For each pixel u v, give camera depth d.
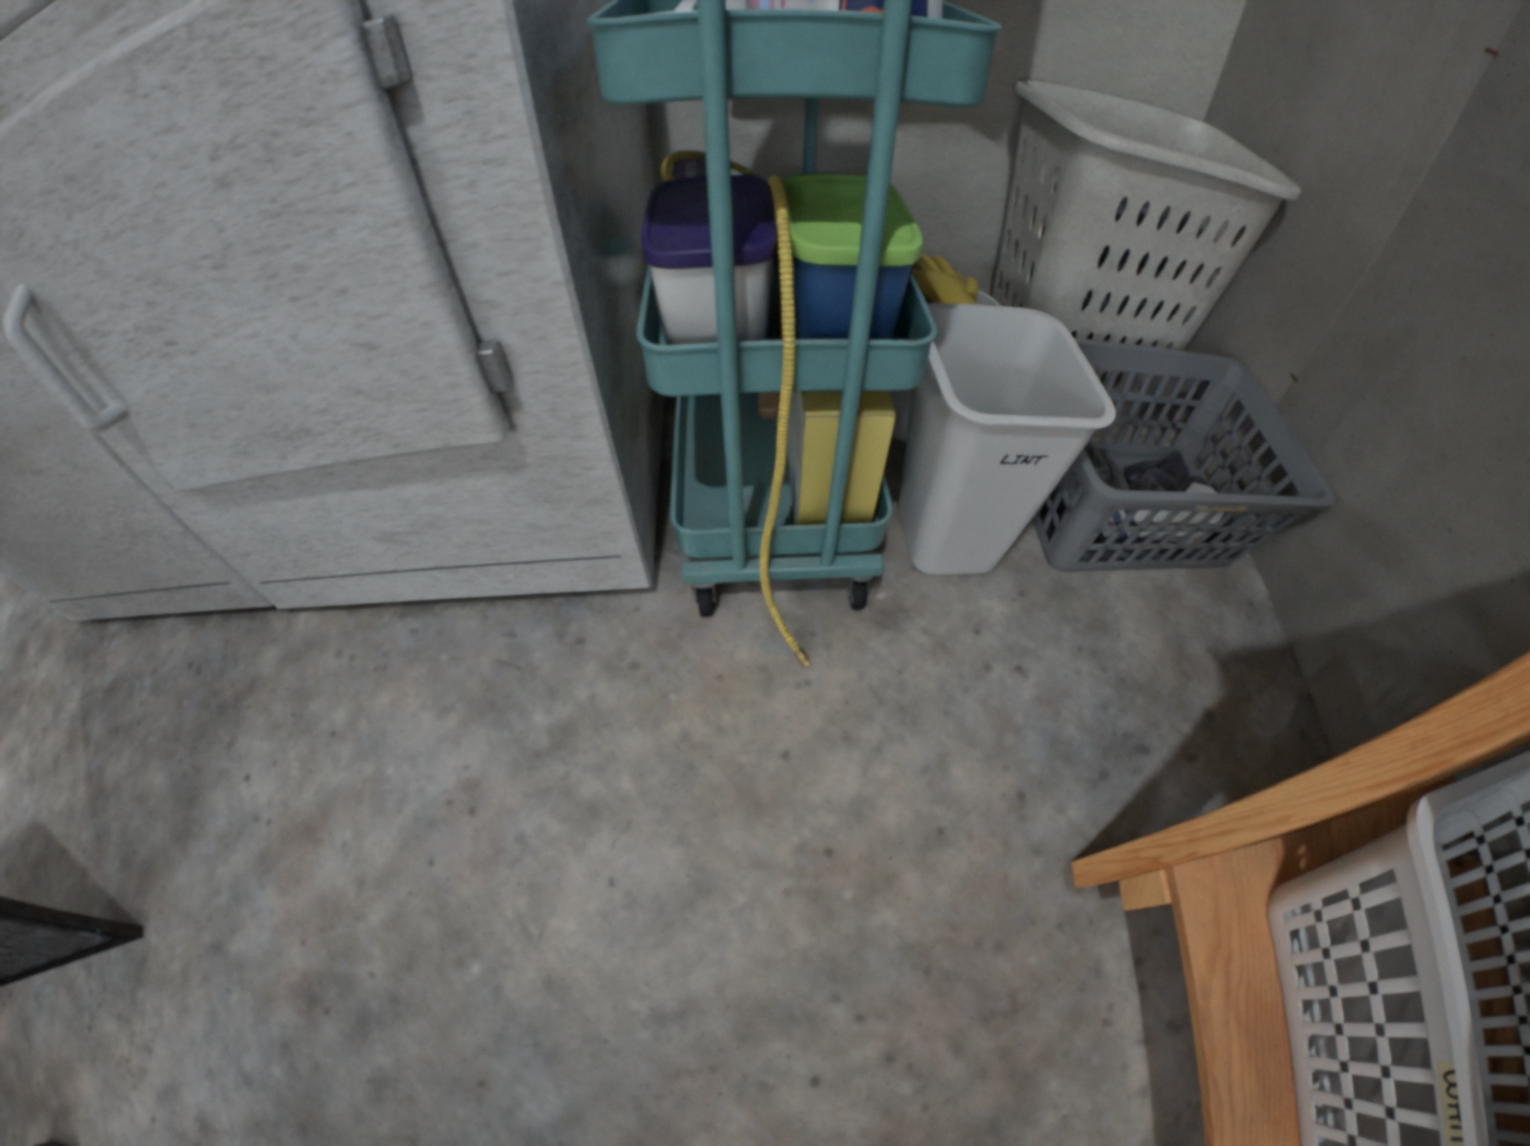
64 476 0.540
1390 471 0.628
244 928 0.640
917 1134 0.548
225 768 0.762
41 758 0.738
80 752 0.753
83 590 0.773
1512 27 0.231
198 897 0.654
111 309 0.345
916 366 0.565
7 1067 0.435
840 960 0.661
